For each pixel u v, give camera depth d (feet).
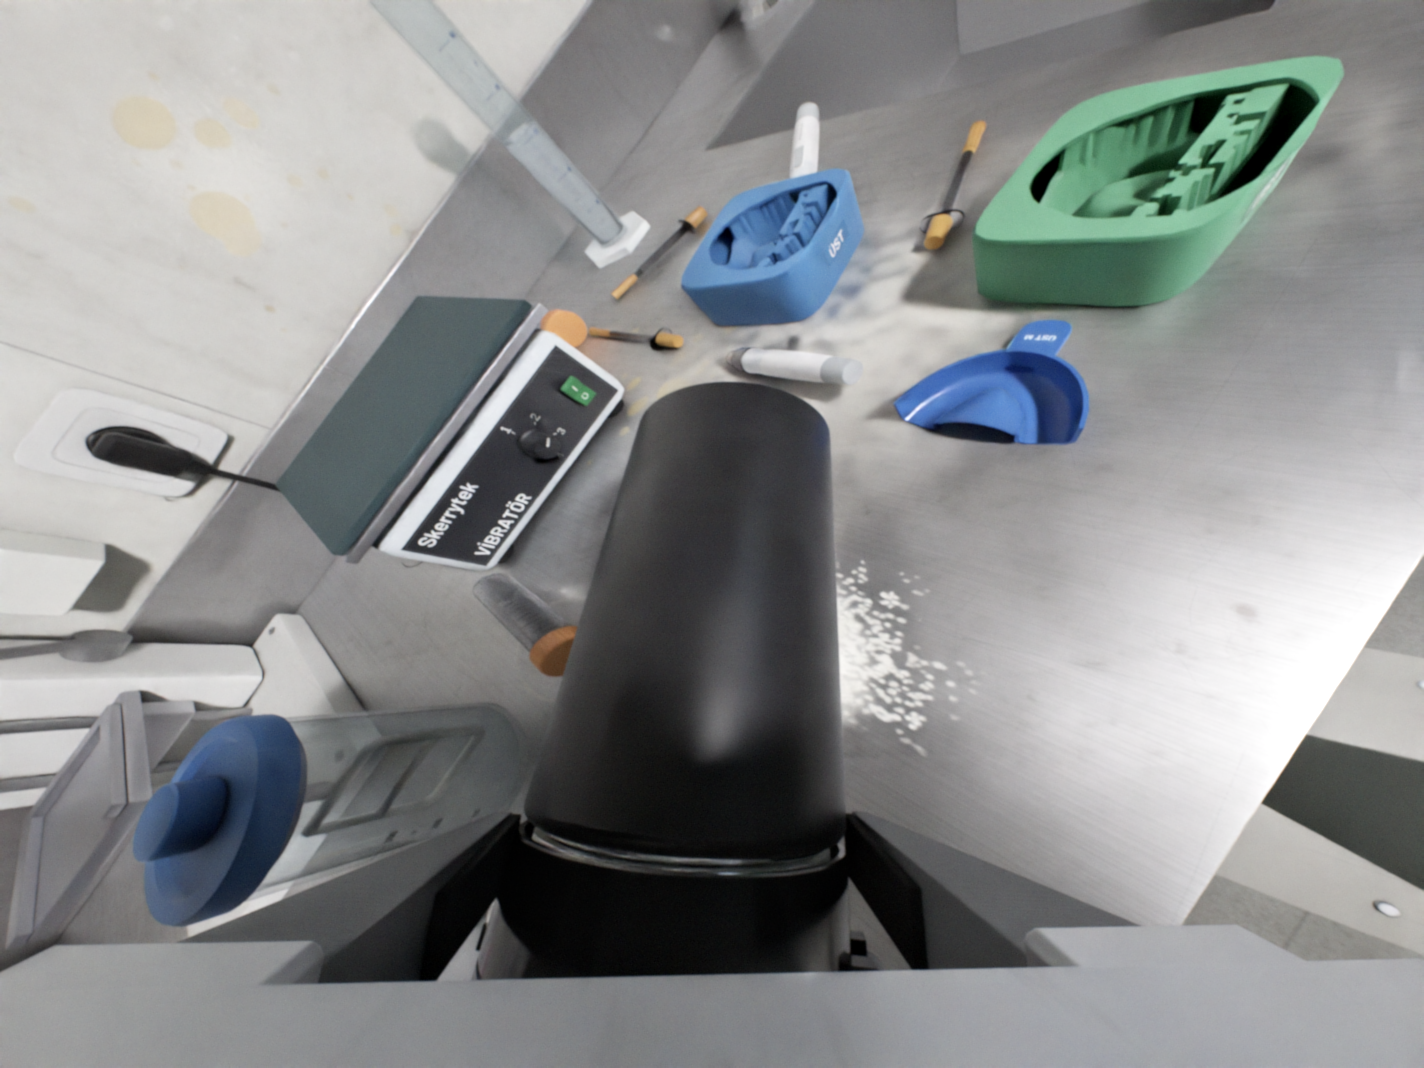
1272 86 0.544
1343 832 1.179
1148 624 0.522
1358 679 2.271
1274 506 0.508
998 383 0.697
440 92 1.256
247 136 1.071
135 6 0.907
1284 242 0.592
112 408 1.100
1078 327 0.676
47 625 1.215
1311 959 2.075
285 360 1.292
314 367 1.341
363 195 1.246
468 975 0.597
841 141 1.086
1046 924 0.189
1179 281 0.597
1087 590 0.560
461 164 1.355
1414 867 0.977
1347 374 0.518
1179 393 0.588
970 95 0.944
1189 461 0.558
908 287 0.845
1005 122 0.876
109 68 0.919
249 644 1.506
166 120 0.989
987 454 0.673
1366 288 0.537
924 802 0.561
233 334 1.201
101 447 1.060
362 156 1.211
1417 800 1.019
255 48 1.023
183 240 1.077
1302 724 0.444
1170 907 0.442
